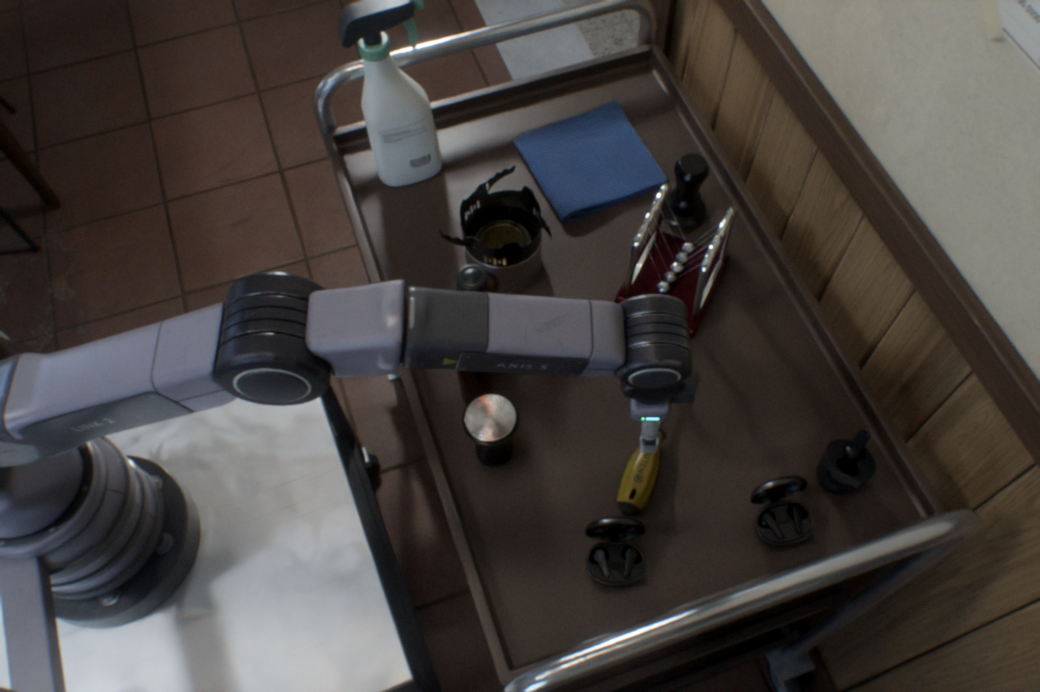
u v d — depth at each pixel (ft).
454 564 5.830
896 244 3.044
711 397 3.386
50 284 7.034
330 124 4.007
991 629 3.338
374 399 6.448
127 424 2.325
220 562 3.532
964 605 3.470
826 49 3.202
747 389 3.398
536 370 2.189
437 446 3.311
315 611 3.426
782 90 3.457
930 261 2.893
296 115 7.852
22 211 7.402
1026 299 2.615
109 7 8.629
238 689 3.293
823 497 3.178
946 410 3.180
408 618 4.976
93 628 3.405
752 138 3.975
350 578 3.486
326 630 3.390
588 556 3.011
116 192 7.475
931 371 3.197
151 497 3.334
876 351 3.517
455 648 5.569
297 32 8.380
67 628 3.420
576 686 3.930
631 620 2.984
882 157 3.079
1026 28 2.302
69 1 8.688
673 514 3.162
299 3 8.583
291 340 2.038
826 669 5.107
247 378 2.055
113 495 3.042
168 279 7.021
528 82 4.137
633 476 3.115
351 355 2.066
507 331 2.096
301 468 3.721
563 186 3.843
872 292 3.411
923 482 3.120
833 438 3.289
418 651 4.871
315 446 3.769
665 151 3.997
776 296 3.602
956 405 3.113
